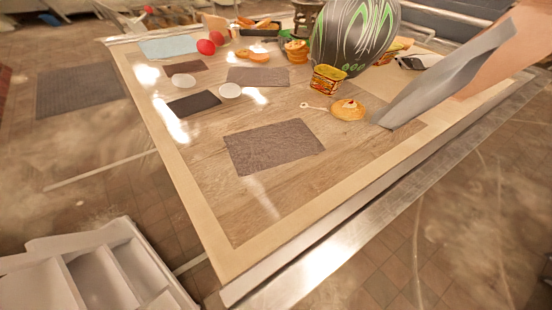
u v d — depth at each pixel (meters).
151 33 0.714
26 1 2.466
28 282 0.502
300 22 0.696
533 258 0.959
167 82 0.522
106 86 1.785
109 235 0.761
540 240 1.018
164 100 0.469
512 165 1.352
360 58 0.443
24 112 1.521
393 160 0.373
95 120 1.492
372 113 0.467
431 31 0.698
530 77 0.585
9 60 2.048
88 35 2.561
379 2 0.363
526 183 1.256
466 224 1.060
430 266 0.918
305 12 0.665
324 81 0.467
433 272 0.902
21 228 0.960
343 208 0.299
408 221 1.059
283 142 0.385
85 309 0.481
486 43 0.229
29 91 1.704
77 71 1.938
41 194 1.081
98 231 0.739
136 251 0.824
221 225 0.279
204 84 0.523
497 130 1.596
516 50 0.372
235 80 0.532
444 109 0.490
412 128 0.436
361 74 0.594
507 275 0.906
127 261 0.798
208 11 3.471
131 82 0.517
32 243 0.533
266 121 0.433
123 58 0.604
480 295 0.851
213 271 0.872
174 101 0.449
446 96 0.289
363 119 0.450
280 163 0.350
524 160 1.388
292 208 0.300
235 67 0.581
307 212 0.297
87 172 1.185
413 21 0.849
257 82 0.530
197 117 0.433
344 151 0.382
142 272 0.775
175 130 0.403
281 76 0.557
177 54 0.631
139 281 0.756
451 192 1.190
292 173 0.343
